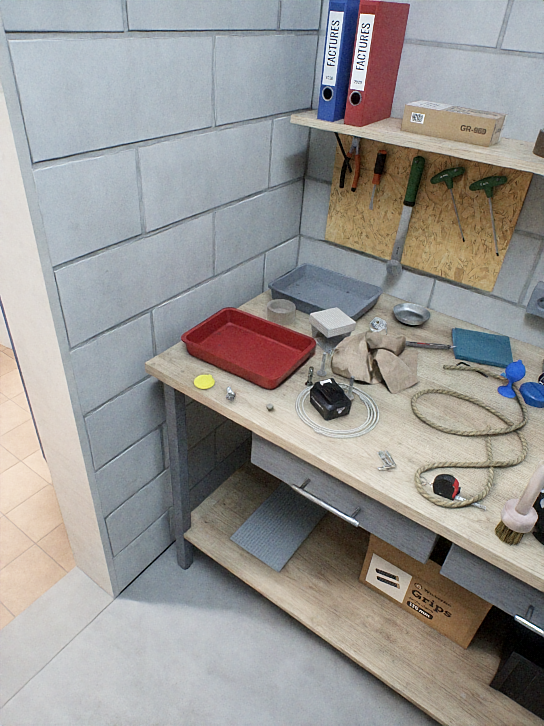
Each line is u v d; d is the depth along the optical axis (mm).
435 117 1214
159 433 1562
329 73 1265
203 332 1380
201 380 1231
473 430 1160
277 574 1585
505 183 1319
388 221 1555
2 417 2396
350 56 1270
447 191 1413
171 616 1681
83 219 1046
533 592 927
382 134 1246
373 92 1270
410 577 1429
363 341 1296
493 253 1415
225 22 1151
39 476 2124
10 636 1599
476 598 1290
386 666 1382
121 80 995
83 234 1060
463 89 1293
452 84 1303
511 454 1104
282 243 1726
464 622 1381
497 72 1235
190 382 1243
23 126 876
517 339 1496
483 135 1171
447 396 1256
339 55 1231
